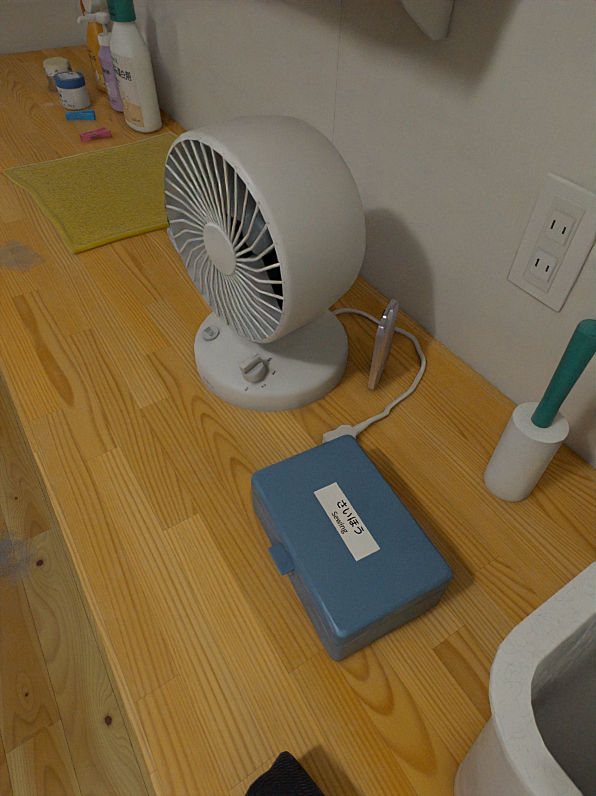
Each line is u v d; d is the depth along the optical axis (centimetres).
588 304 52.4
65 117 122.6
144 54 108.3
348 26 65.6
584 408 57.5
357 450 52.3
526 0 46.7
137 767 110.0
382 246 76.2
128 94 112.9
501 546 52.3
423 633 46.6
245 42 86.4
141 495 55.3
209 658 44.8
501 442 52.8
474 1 50.7
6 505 150.1
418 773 39.9
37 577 136.3
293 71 78.4
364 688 43.5
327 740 41.1
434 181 63.1
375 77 64.9
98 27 125.1
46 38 155.4
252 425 62.0
